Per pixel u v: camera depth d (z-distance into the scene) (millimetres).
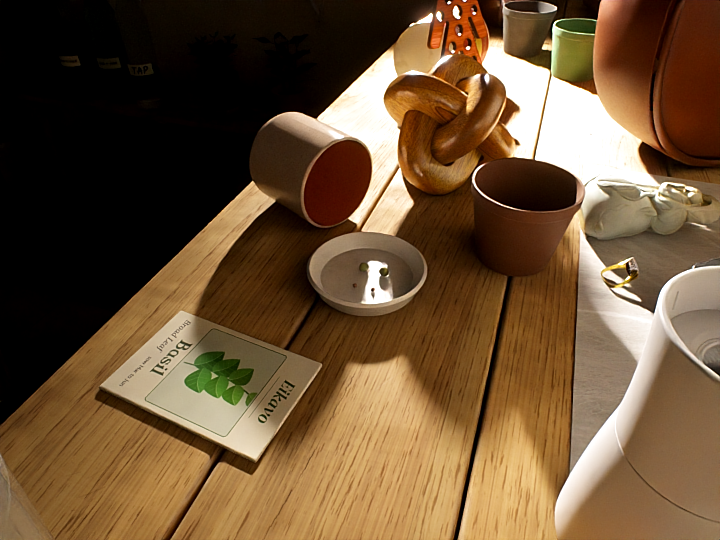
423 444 286
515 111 644
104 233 1939
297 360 330
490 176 408
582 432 290
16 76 2013
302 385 315
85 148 2126
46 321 1580
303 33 1519
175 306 373
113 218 2017
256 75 1655
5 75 2030
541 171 406
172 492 266
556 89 702
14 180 2088
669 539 186
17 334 1538
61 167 1842
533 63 786
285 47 1565
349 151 459
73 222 1997
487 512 257
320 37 1509
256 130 1456
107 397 312
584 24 733
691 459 164
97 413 303
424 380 321
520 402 308
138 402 306
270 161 422
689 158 505
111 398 311
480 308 370
